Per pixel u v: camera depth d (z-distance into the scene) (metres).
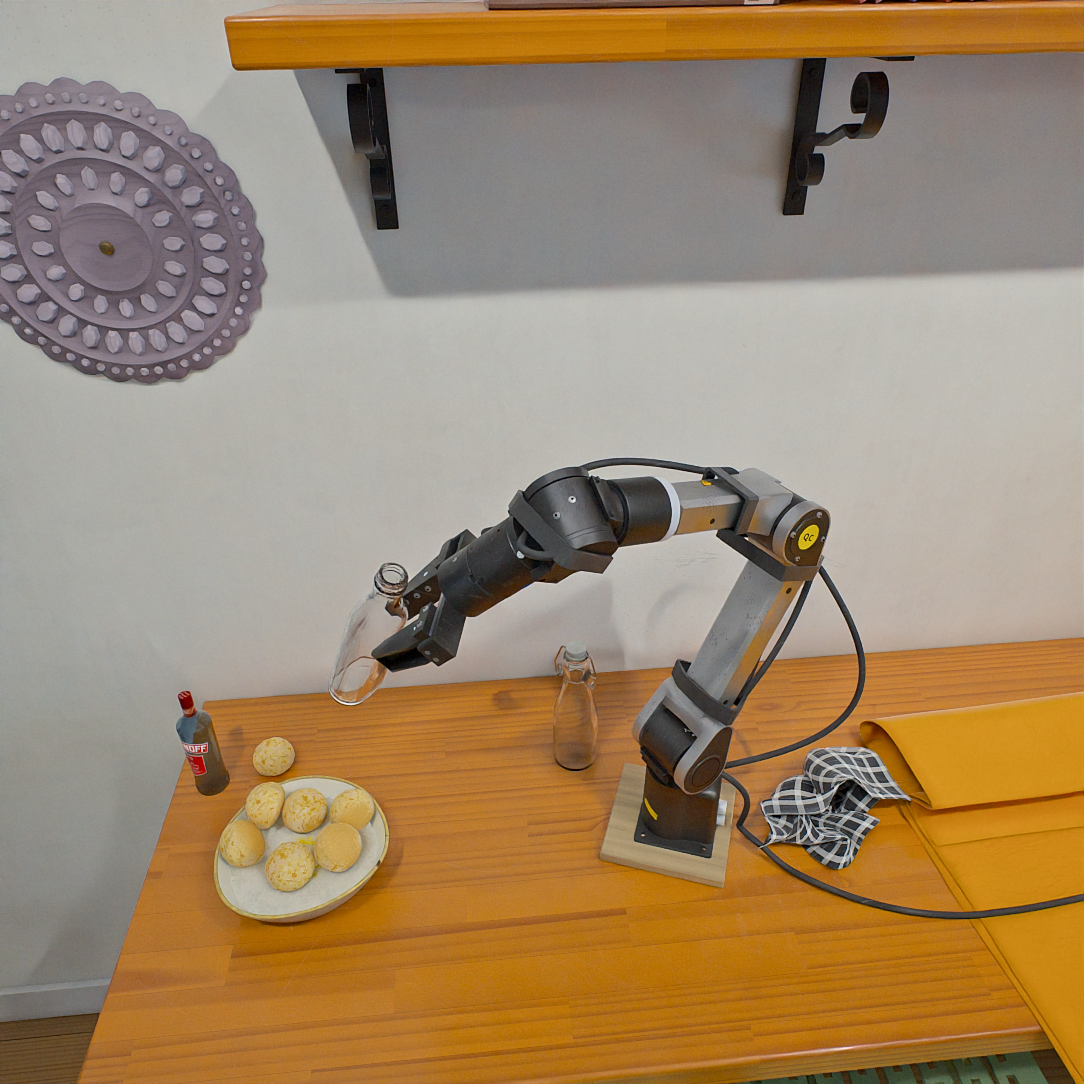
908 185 0.924
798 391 1.047
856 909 0.941
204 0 0.777
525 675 1.257
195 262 0.885
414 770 1.111
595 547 0.679
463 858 1.001
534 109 0.850
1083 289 1.009
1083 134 0.912
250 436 1.012
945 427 1.094
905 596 1.243
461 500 1.086
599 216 0.912
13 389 0.955
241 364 0.964
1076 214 0.959
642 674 1.256
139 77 0.804
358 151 0.719
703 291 0.967
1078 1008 0.846
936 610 1.263
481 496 1.086
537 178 0.886
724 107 0.865
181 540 1.080
